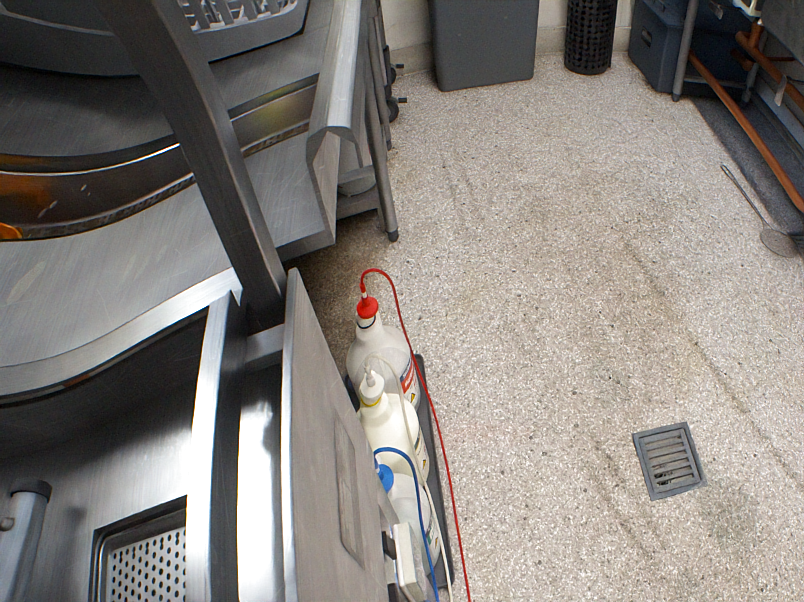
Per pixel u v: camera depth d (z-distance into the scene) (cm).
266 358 30.9
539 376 131.9
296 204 34.2
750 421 128.7
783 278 148.1
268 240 28.5
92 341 30.5
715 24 160.1
